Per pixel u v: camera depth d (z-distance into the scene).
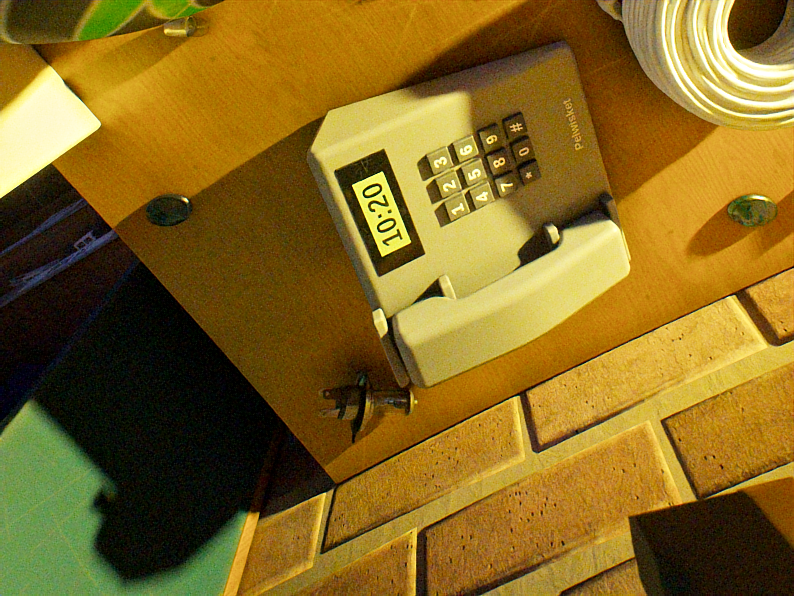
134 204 0.410
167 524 0.433
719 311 0.427
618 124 0.391
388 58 0.378
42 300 0.687
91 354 0.444
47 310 0.691
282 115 0.390
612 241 0.352
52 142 0.347
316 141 0.336
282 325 0.440
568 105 0.361
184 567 0.430
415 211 0.341
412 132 0.332
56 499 0.381
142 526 0.418
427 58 0.378
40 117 0.350
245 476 0.510
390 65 0.379
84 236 1.019
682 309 0.434
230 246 0.420
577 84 0.361
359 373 0.448
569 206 0.376
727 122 0.329
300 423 0.466
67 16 0.159
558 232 0.371
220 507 0.476
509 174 0.353
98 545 0.389
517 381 0.454
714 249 0.419
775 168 0.400
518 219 0.365
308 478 0.512
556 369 0.451
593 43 0.375
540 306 0.334
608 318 0.437
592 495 0.370
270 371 0.452
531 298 0.331
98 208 0.411
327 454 0.475
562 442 0.411
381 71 0.381
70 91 0.381
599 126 0.392
